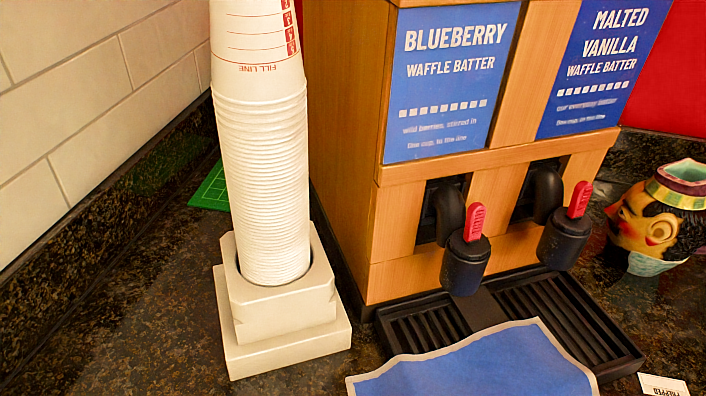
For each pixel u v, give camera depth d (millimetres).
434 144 406
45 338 514
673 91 710
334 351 517
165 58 654
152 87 637
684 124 736
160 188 680
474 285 434
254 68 321
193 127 737
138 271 598
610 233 637
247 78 324
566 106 432
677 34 662
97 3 515
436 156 414
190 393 476
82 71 512
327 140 561
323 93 540
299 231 436
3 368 469
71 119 510
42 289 499
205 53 754
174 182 713
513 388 465
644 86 716
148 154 636
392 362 487
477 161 430
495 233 518
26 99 451
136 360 502
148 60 619
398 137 388
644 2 386
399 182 414
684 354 541
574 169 493
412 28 331
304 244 455
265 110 340
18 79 439
